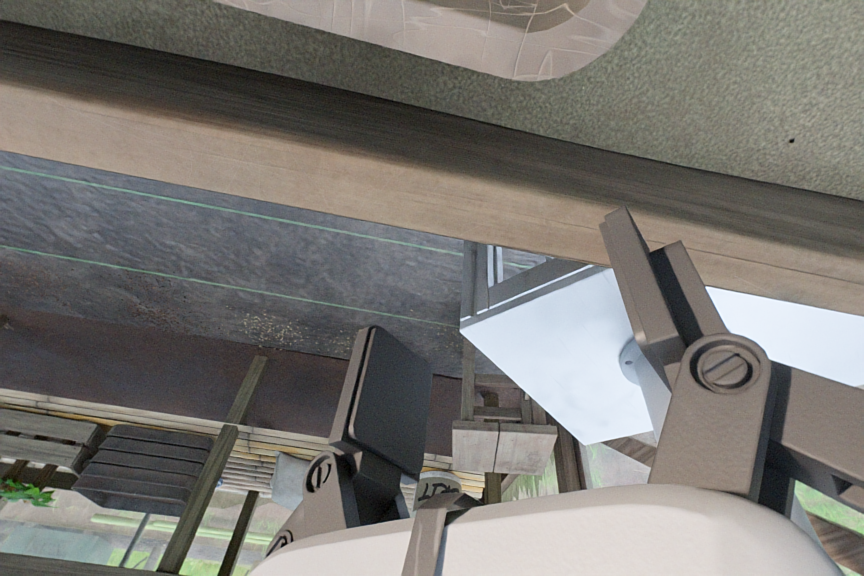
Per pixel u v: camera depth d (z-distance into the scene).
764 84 0.131
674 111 0.138
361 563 0.067
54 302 1.546
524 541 0.054
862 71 0.127
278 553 0.081
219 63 0.142
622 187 0.133
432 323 1.470
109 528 3.853
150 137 0.117
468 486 1.724
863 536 0.580
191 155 0.120
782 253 0.129
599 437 0.651
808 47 0.123
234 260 1.325
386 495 0.116
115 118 0.114
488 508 0.063
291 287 1.392
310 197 0.127
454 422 1.158
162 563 1.187
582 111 0.140
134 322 1.595
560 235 0.130
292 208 1.167
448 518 0.065
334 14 0.069
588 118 0.142
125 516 3.524
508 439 1.160
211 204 1.178
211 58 0.140
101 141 0.119
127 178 1.138
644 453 1.073
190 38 0.135
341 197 0.126
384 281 1.341
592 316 0.461
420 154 0.124
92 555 3.876
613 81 0.133
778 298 0.142
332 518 0.097
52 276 1.445
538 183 0.125
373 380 0.125
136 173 0.126
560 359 0.519
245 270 1.353
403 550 0.064
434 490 1.556
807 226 0.138
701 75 0.130
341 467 0.109
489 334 0.495
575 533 0.051
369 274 1.324
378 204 0.127
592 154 0.146
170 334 1.633
